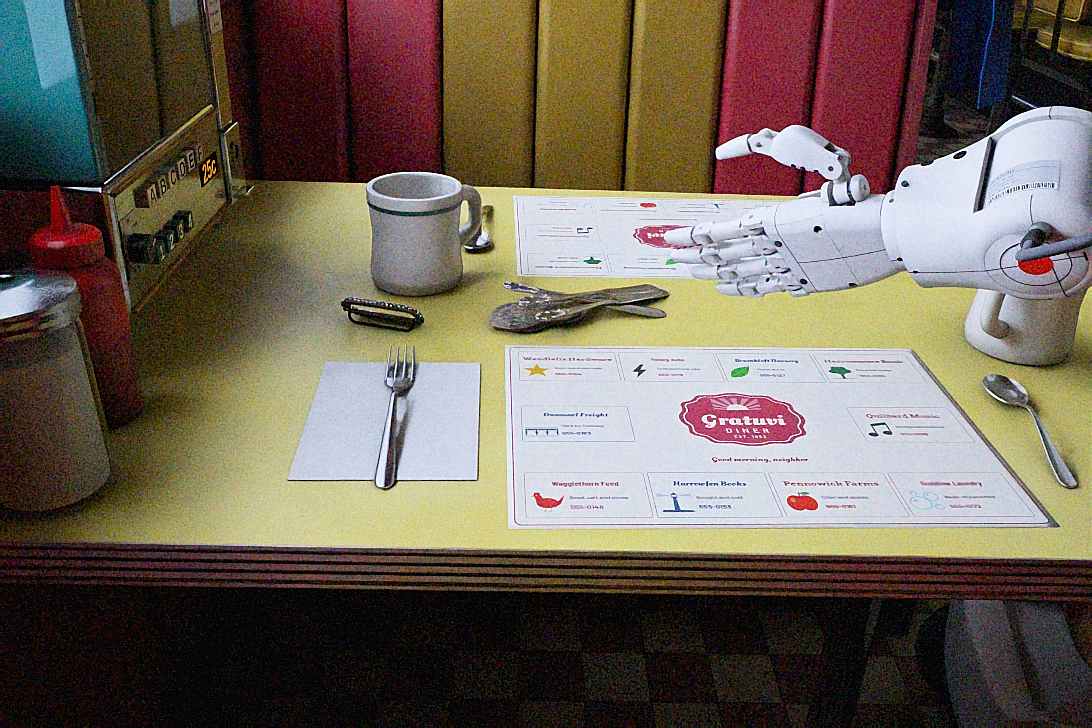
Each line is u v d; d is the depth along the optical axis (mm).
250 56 1572
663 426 711
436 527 597
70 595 982
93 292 633
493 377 768
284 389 739
